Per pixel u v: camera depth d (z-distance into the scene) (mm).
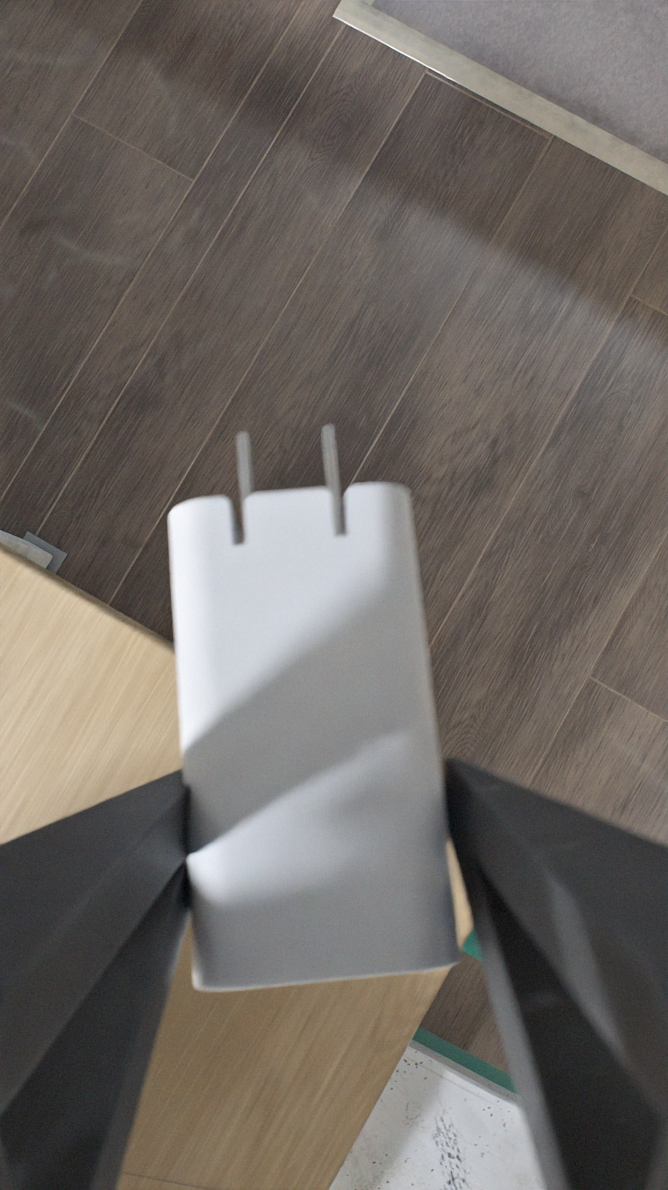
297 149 1238
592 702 1173
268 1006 431
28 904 85
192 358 1216
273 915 119
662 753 1166
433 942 119
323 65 1247
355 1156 512
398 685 126
